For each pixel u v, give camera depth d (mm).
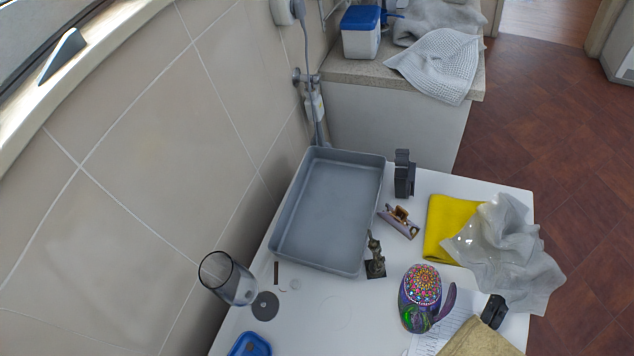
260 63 621
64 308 289
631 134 1444
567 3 2577
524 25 2383
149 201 417
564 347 926
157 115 404
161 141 420
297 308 519
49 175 265
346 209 626
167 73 404
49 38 317
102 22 333
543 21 2391
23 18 272
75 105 284
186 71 438
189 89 452
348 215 616
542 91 1834
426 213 585
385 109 924
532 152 1557
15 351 227
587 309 983
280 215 598
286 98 761
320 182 682
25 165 235
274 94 702
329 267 555
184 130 460
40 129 247
